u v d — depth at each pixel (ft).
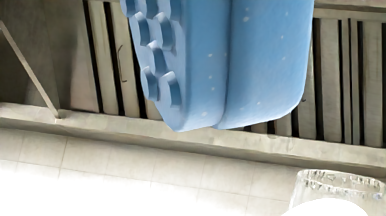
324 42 11.198
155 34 0.265
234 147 12.114
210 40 0.248
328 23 11.070
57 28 12.540
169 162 13.097
